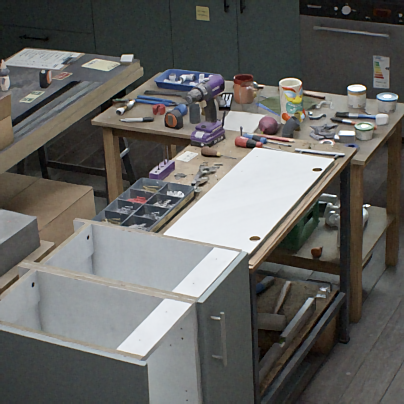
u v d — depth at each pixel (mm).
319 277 4833
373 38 5651
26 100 4652
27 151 4342
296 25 5943
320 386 4137
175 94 4809
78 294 3222
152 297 3101
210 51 6243
